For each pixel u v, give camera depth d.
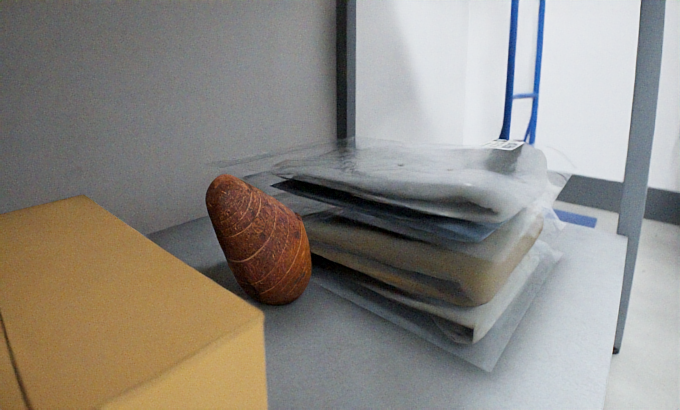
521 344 0.384
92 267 0.228
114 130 0.620
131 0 0.612
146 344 0.164
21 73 0.500
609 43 1.356
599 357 0.359
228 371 0.176
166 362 0.154
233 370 0.178
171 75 0.687
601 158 1.433
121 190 0.641
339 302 0.457
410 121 1.387
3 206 0.501
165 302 0.196
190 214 0.752
